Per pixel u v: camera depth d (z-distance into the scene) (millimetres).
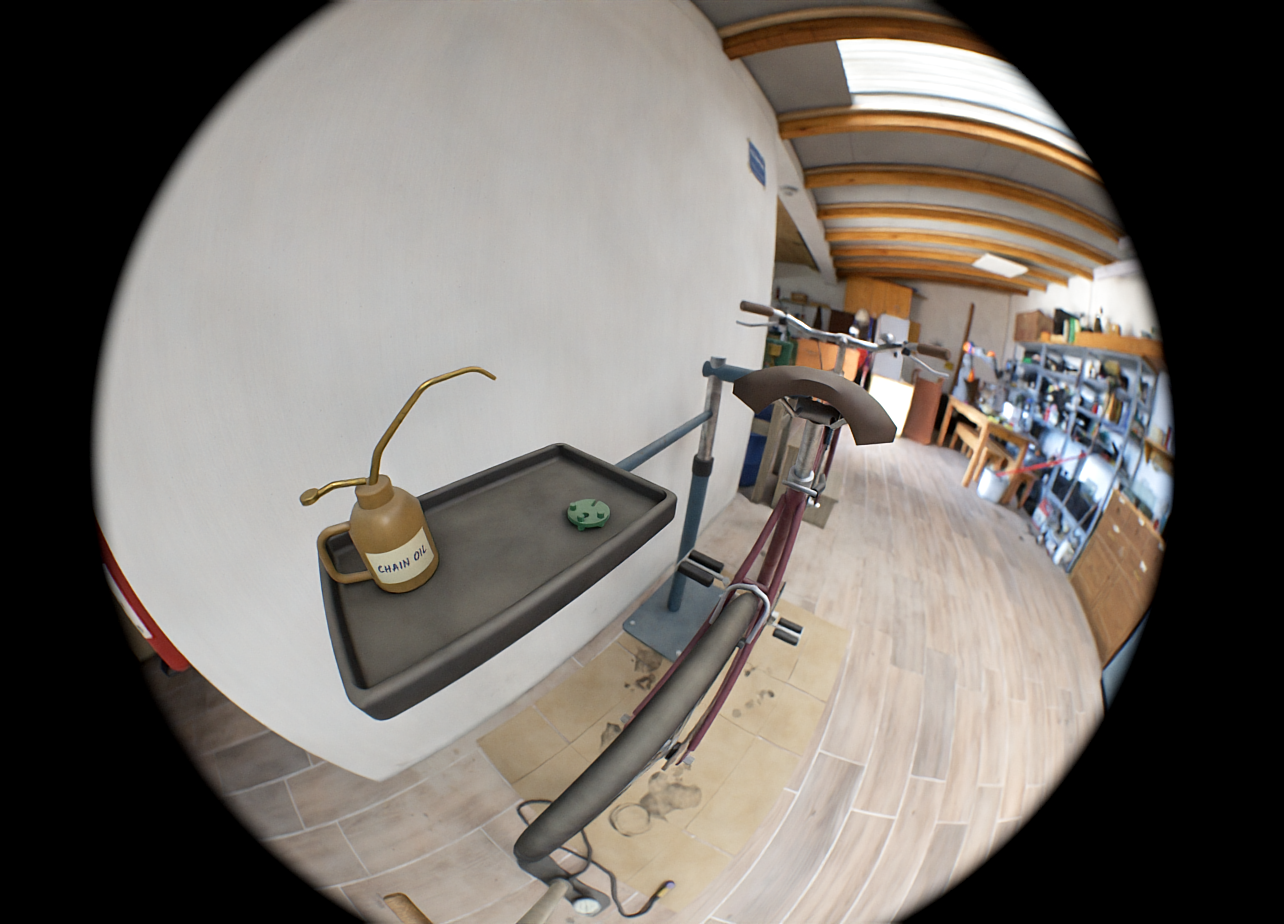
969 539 1274
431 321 317
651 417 788
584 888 180
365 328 252
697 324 828
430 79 130
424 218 250
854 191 1455
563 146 333
